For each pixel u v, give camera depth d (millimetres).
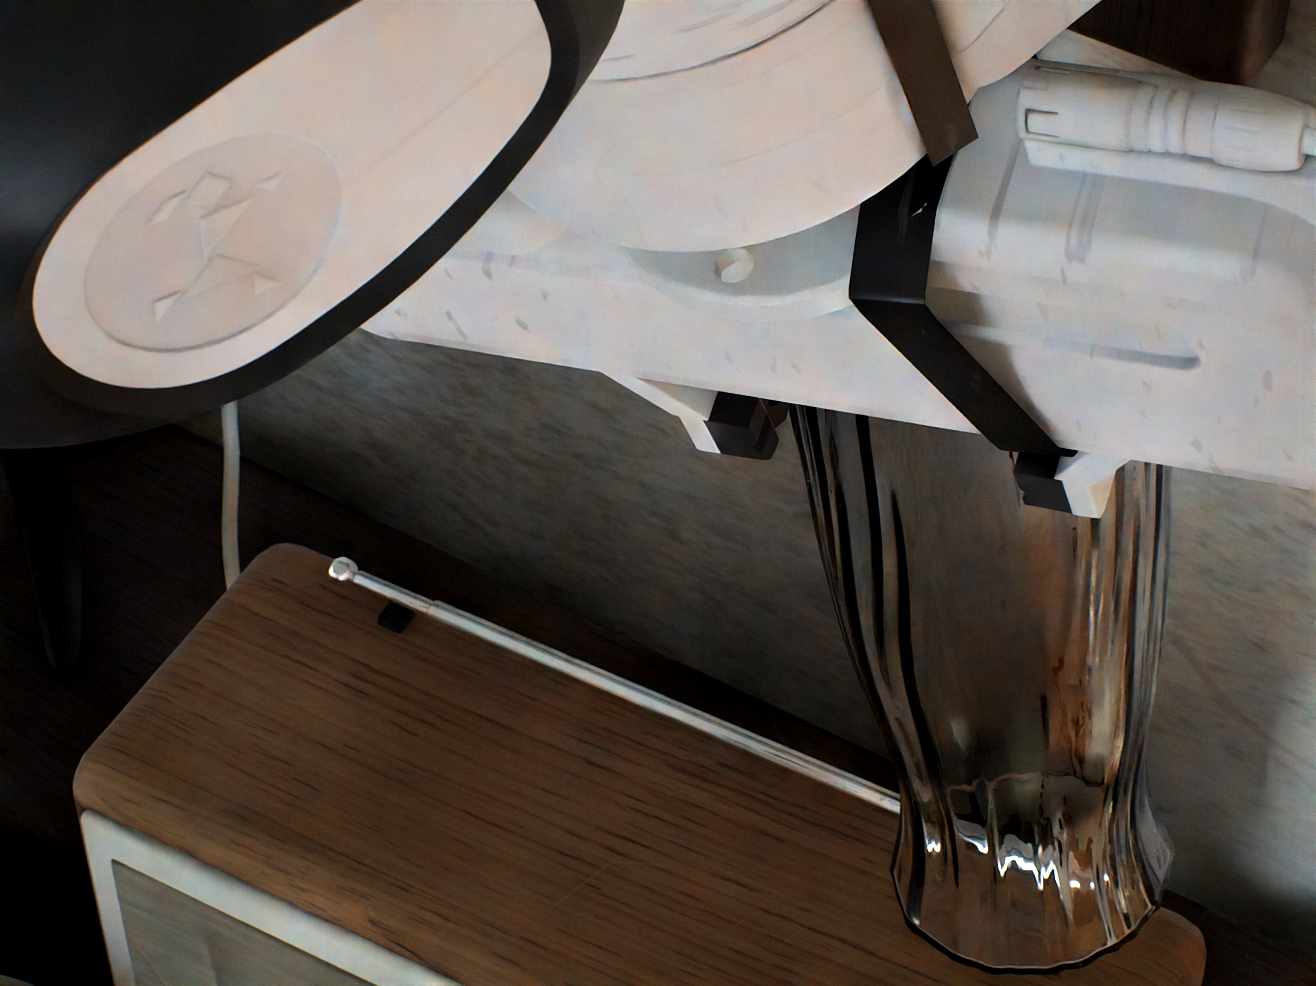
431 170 370
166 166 343
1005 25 446
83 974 1002
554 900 817
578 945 807
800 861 827
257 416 1201
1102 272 477
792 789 844
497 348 574
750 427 596
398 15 349
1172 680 1011
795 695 1127
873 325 497
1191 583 977
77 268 348
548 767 849
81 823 861
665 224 451
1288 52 827
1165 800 1051
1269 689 988
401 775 846
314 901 824
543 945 807
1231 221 469
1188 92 463
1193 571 974
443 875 823
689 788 844
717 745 855
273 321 373
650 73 416
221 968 860
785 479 1054
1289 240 469
